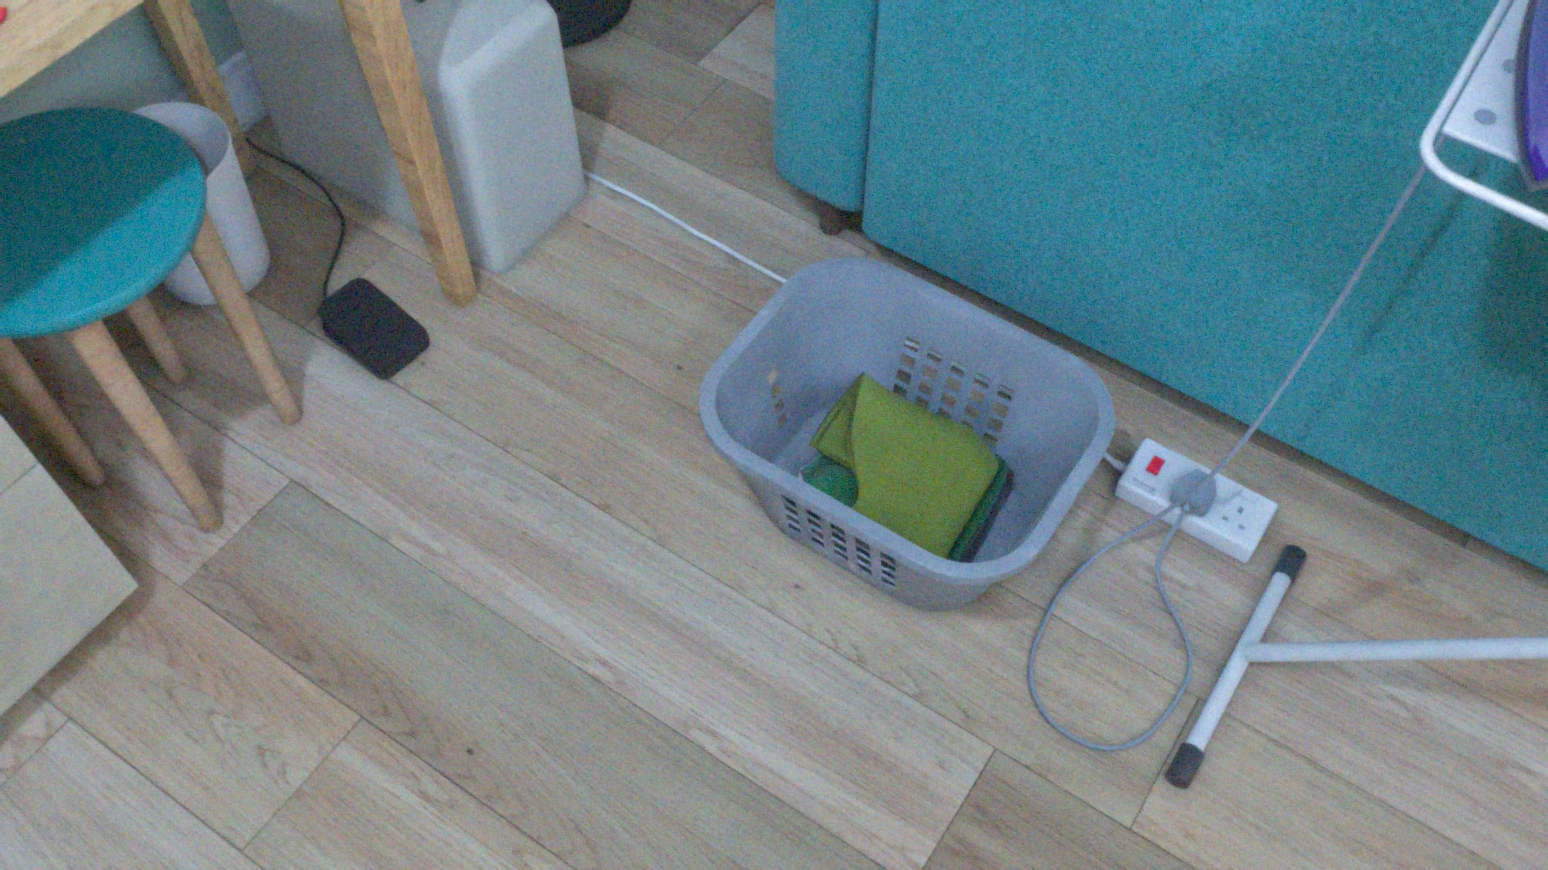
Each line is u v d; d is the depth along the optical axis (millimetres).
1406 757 1565
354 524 1725
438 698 1593
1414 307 1424
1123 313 1689
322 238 1999
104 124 1488
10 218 1408
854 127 1741
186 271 1856
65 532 1456
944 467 1642
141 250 1385
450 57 1704
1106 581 1690
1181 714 1592
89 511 1732
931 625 1653
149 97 1956
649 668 1618
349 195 2049
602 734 1570
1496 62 924
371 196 2017
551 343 1893
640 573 1690
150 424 1520
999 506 1745
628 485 1762
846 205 1864
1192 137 1431
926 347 1715
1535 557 1584
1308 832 1514
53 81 1812
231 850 1490
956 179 1688
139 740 1561
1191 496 1690
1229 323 1596
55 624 1510
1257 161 1405
